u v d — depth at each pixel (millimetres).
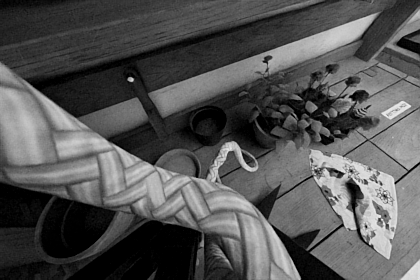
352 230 337
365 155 436
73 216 314
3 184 339
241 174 421
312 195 383
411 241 323
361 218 341
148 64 300
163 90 396
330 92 585
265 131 401
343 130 418
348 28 577
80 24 95
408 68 650
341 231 338
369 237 327
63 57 97
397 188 383
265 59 318
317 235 336
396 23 564
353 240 329
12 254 274
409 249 316
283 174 416
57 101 274
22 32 92
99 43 100
